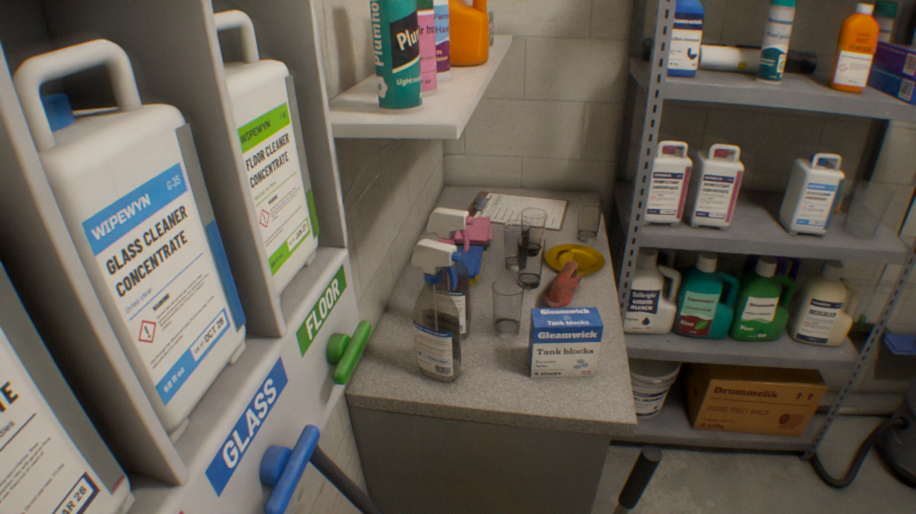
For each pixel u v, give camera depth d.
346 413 0.989
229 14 0.360
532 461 0.979
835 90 1.148
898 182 1.506
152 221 0.275
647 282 1.545
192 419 0.335
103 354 0.228
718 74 1.261
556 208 1.636
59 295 0.212
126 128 0.254
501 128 1.698
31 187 0.180
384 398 0.955
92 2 0.283
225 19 0.354
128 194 0.255
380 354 1.060
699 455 1.815
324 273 0.500
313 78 0.446
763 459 1.768
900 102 1.076
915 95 1.044
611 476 1.767
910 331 1.792
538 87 1.602
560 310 0.958
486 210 1.638
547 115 1.645
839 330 1.493
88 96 0.321
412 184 1.388
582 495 1.014
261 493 0.383
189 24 0.283
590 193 1.743
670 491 1.692
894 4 1.154
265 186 0.399
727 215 1.350
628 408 0.905
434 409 0.945
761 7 1.338
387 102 0.699
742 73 1.288
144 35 0.291
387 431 1.008
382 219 1.144
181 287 0.305
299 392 0.448
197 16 0.279
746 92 1.130
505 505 1.079
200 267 0.323
